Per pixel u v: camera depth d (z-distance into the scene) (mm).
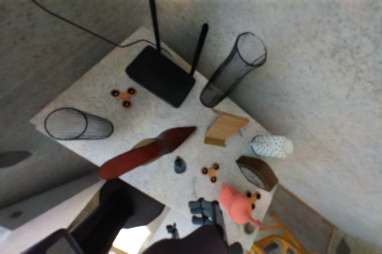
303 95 351
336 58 243
